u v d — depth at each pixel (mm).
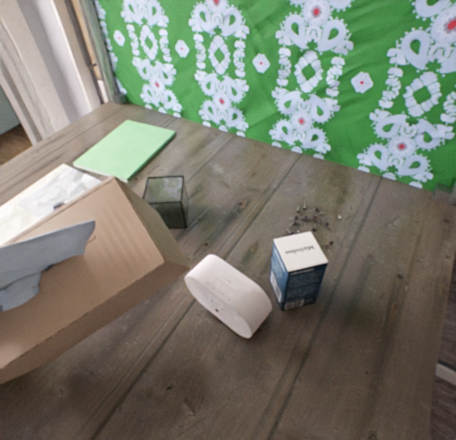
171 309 526
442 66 538
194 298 537
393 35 548
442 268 554
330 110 699
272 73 717
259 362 461
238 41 712
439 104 576
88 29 896
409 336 475
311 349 471
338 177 737
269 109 780
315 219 650
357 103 658
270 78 727
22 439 408
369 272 557
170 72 875
